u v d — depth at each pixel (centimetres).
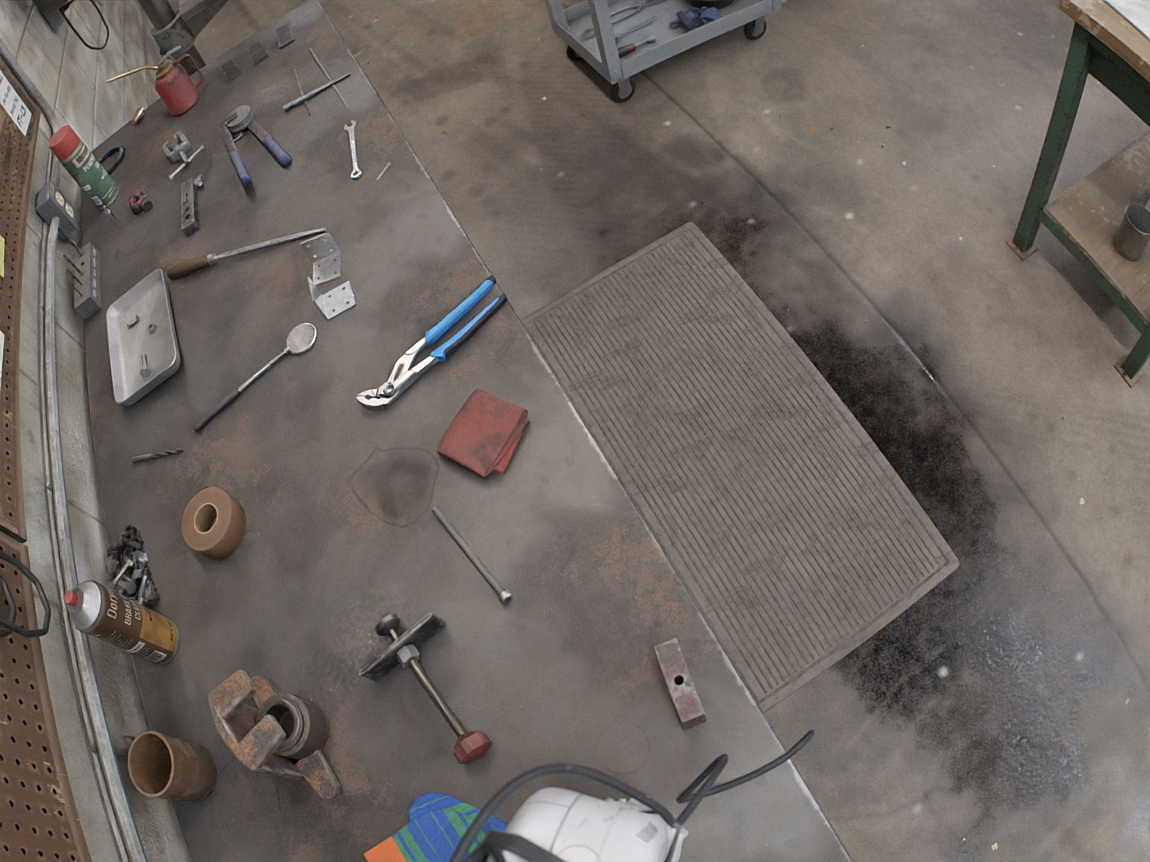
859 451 178.6
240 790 82.5
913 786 142.3
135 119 155.1
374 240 117.0
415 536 93.2
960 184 207.4
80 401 118.6
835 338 193.8
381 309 110.2
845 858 66.7
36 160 134.5
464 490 94.5
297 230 122.5
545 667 82.9
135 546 99.5
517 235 231.0
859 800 144.1
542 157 244.2
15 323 100.6
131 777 75.6
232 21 351.5
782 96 236.7
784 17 256.3
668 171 230.5
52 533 92.5
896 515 169.7
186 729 87.4
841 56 241.3
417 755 81.1
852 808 143.7
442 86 274.1
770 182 220.9
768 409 188.7
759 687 160.1
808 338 195.5
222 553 96.4
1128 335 173.9
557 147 245.0
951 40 236.9
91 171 135.5
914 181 211.0
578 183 235.6
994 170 207.3
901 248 201.6
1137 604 144.1
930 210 205.3
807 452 181.6
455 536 90.9
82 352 127.2
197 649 92.3
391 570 91.8
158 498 104.5
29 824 55.2
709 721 76.6
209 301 120.2
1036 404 173.0
